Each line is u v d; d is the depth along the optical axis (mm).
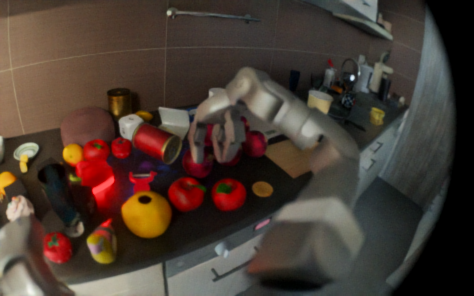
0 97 605
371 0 910
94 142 610
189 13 778
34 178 525
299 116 311
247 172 645
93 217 452
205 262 540
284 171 654
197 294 650
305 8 1147
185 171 633
